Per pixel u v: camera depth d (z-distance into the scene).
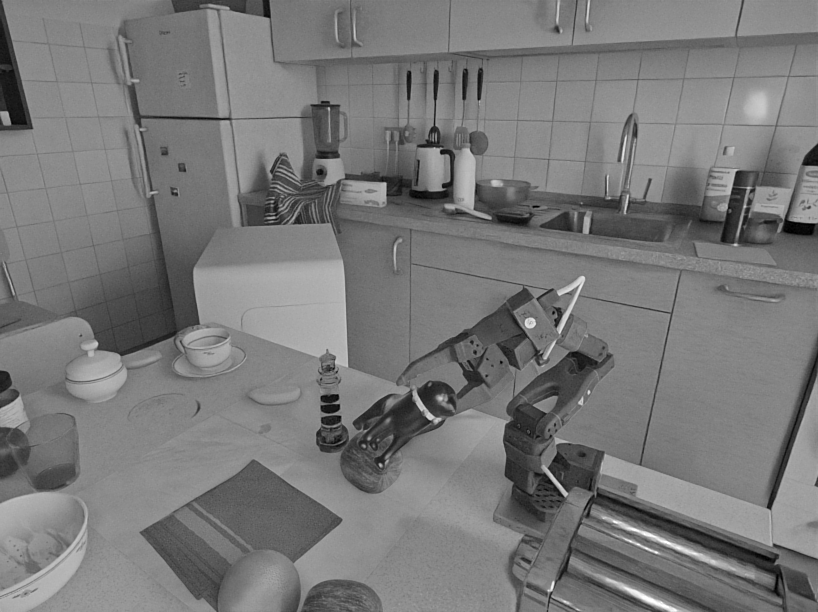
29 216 2.272
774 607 0.376
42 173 2.281
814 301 1.287
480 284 1.797
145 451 0.752
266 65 2.304
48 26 2.191
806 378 1.347
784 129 1.675
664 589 0.401
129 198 2.632
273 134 2.417
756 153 1.734
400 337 2.073
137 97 2.425
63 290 2.452
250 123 2.294
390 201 2.089
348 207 2.012
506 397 1.880
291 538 0.596
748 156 1.749
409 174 2.503
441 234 1.822
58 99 2.277
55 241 2.381
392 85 2.407
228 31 2.110
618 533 0.441
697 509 0.648
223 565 0.561
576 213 1.957
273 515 0.629
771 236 1.496
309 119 2.594
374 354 2.182
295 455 0.743
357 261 2.076
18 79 1.992
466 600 0.528
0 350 1.065
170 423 0.818
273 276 1.296
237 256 1.370
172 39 2.174
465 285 1.831
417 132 2.410
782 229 1.684
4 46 1.961
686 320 1.464
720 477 1.546
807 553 1.467
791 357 1.351
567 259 1.600
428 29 1.878
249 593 0.457
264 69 2.299
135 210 2.671
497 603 0.525
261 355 1.041
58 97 2.275
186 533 0.602
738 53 1.681
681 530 0.469
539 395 0.625
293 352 1.054
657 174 1.916
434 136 2.288
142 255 2.753
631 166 1.842
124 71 2.321
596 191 2.052
